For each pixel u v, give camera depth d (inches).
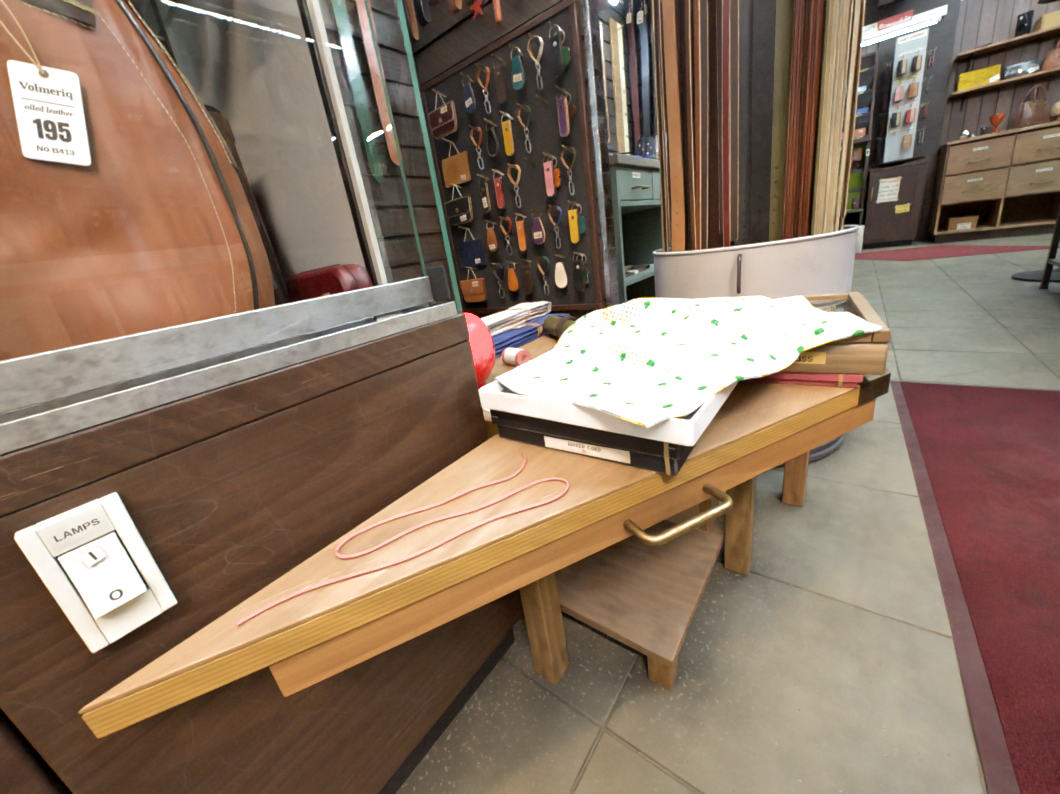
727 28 27.65
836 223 31.40
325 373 12.35
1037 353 48.81
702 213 32.90
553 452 15.57
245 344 11.54
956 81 143.15
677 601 21.63
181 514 9.91
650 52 76.49
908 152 148.42
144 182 11.60
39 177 10.50
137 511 9.26
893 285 94.85
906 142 146.60
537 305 37.33
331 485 12.89
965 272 96.43
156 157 11.77
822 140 28.36
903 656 19.53
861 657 19.81
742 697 19.00
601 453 14.35
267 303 14.99
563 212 37.19
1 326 10.61
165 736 10.00
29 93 10.02
